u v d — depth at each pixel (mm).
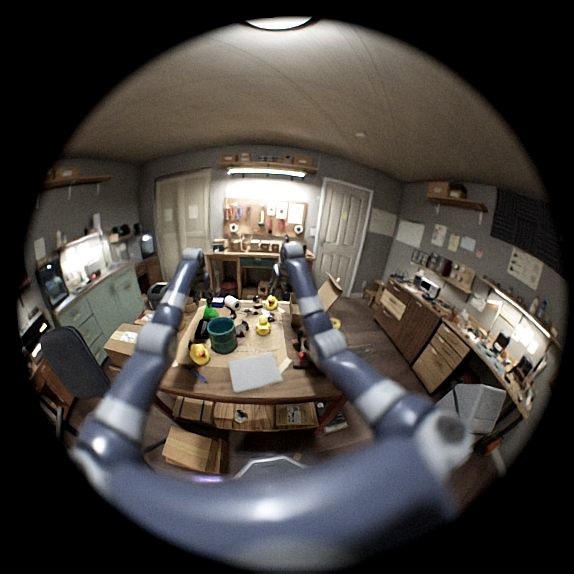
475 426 293
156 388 187
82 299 612
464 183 897
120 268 1165
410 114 451
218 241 1779
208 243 2236
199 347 473
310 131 1174
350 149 1450
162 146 1016
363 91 407
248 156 1539
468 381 737
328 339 366
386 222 2374
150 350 227
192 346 501
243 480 68
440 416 116
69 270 537
